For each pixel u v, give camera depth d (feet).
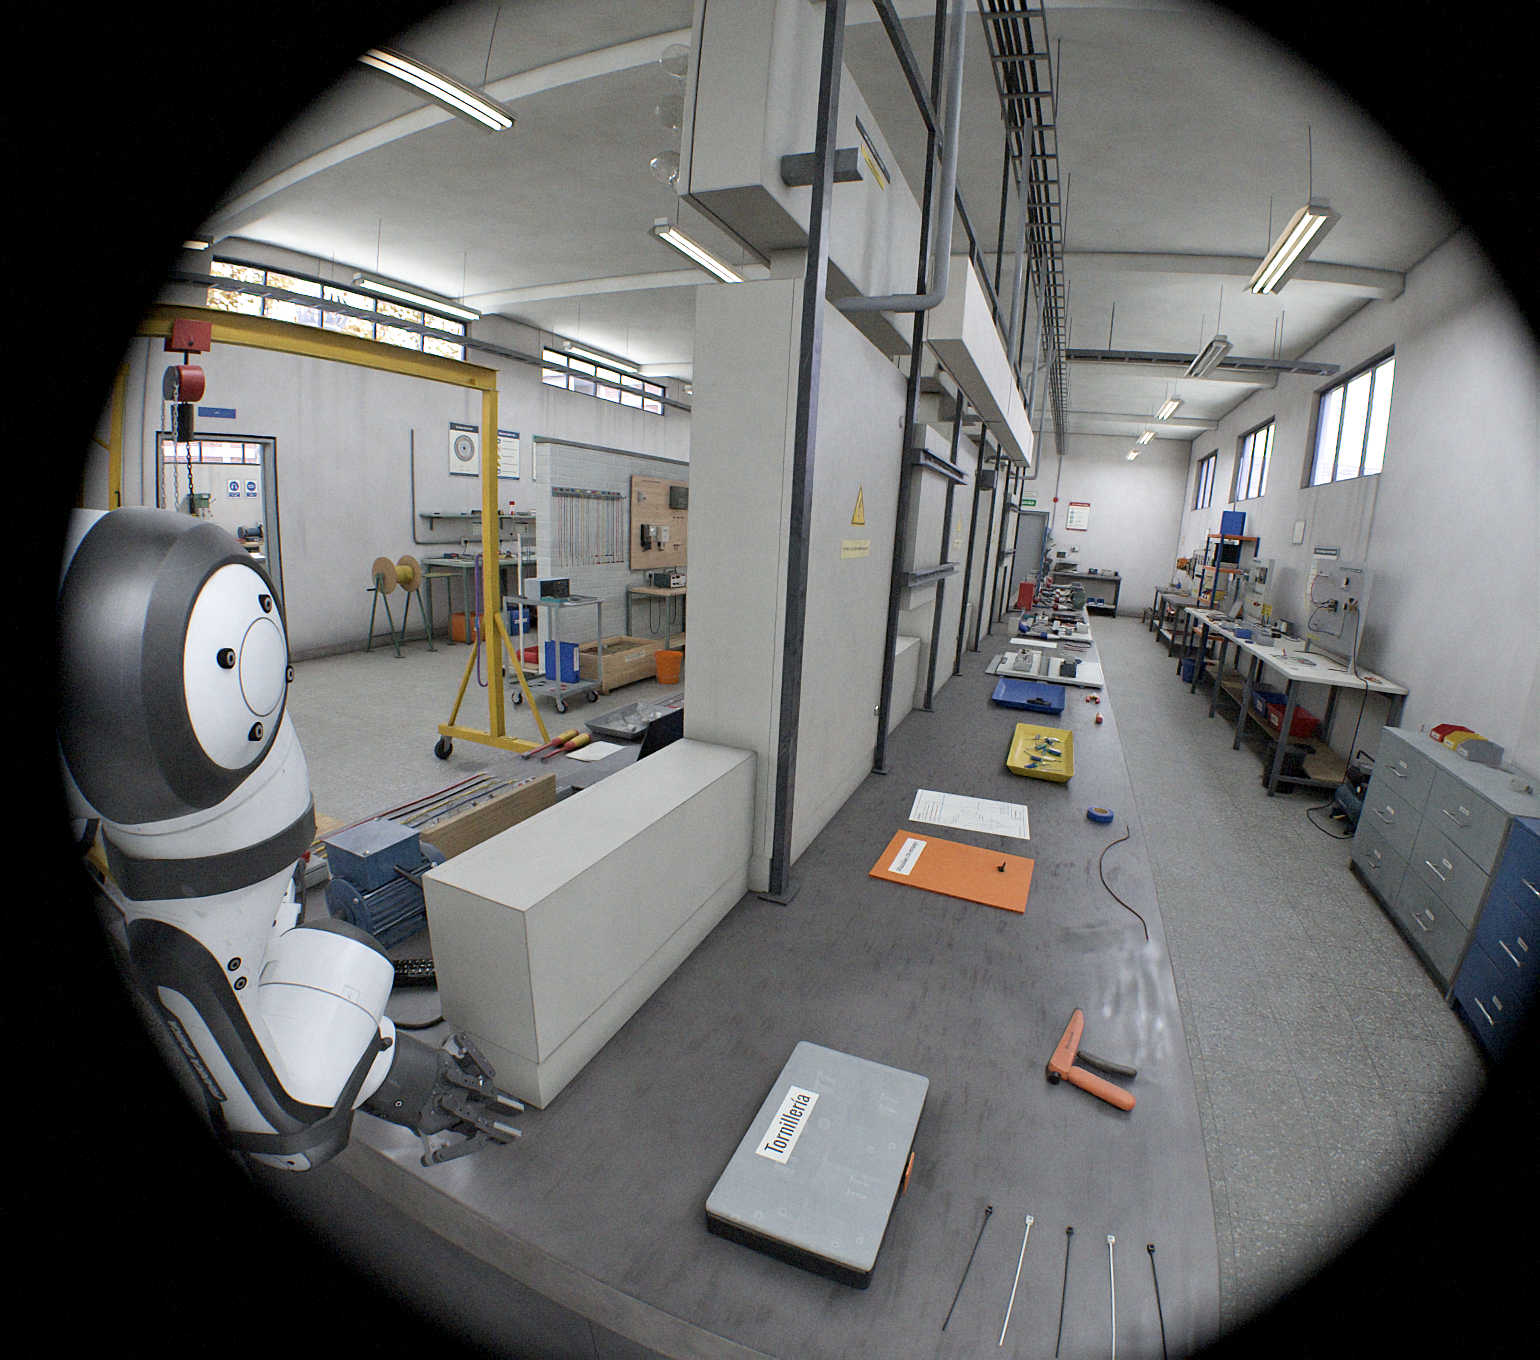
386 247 17.329
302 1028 1.307
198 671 0.566
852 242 4.864
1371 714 14.392
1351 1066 6.328
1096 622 42.468
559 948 2.523
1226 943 8.666
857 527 4.975
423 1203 2.164
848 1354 1.722
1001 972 3.667
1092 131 10.679
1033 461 47.187
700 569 4.003
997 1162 2.462
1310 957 8.334
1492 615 10.063
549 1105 2.566
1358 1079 6.130
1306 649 17.039
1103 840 5.388
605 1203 2.172
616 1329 1.939
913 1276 1.995
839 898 4.311
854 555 4.993
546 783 4.971
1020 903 4.348
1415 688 12.538
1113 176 12.147
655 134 11.835
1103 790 6.477
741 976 3.499
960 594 10.641
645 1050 2.929
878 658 6.137
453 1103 1.869
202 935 0.943
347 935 1.509
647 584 22.450
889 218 5.612
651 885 3.127
